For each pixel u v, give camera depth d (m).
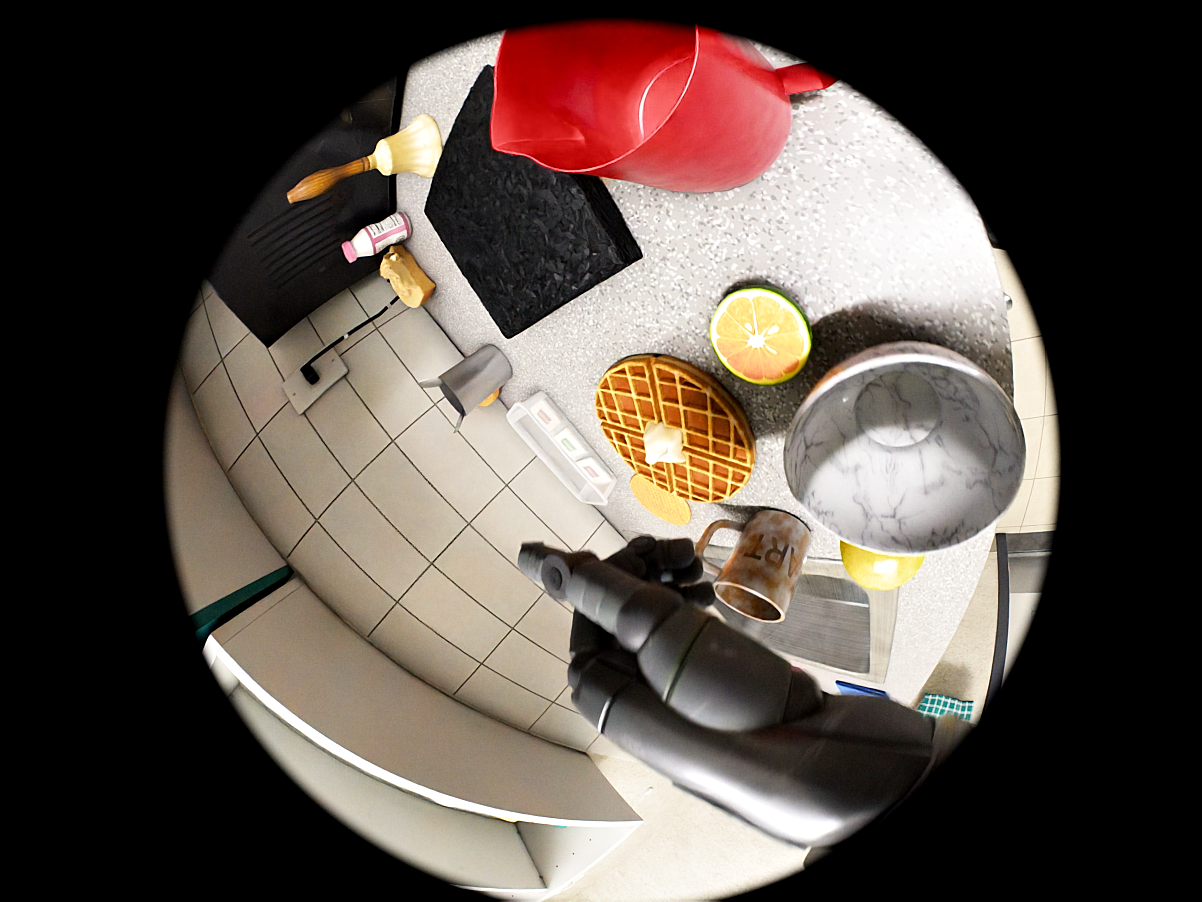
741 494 0.285
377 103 0.083
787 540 0.236
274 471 0.285
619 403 0.285
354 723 0.176
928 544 0.103
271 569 0.237
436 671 0.399
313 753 0.185
